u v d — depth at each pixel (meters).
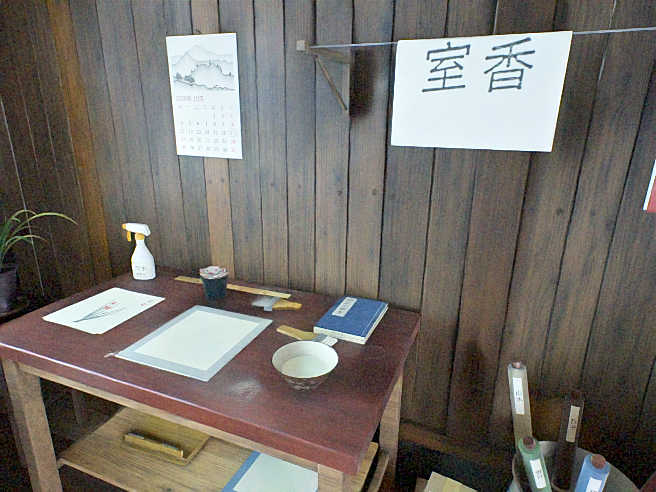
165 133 1.668
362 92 1.329
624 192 1.138
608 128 1.112
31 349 1.187
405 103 0.958
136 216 1.853
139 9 1.556
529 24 1.097
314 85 1.381
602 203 1.164
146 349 1.184
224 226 1.684
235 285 1.622
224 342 1.223
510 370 1.186
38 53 1.804
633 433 1.312
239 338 1.246
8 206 2.054
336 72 1.343
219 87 1.511
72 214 2.008
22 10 1.772
